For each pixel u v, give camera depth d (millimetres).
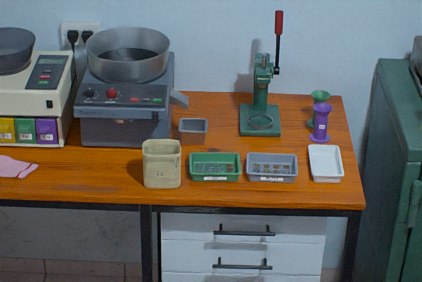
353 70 2715
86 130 2415
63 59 2499
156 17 2635
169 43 2433
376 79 2687
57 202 2274
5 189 2267
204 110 2654
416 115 2354
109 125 2405
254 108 2613
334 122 2608
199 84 2755
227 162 2395
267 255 2420
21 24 2654
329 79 2734
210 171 2350
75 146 2460
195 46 2684
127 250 3119
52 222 3060
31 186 2283
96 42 2491
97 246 3113
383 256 2480
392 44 2663
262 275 2461
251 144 2489
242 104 2646
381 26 2632
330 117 2633
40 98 2357
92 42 2473
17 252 3140
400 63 2632
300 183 2323
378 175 2610
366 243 2771
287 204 2253
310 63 2706
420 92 2440
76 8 2623
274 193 2281
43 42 2686
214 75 2736
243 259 2430
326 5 2600
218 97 2727
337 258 3119
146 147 2295
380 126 2602
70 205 2278
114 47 2541
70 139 2492
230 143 2492
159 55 2366
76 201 2264
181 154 2436
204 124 2513
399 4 2591
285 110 2664
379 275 2526
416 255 2386
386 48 2671
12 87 2361
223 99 2716
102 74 2380
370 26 2633
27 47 2696
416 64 2497
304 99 2728
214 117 2618
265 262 2407
